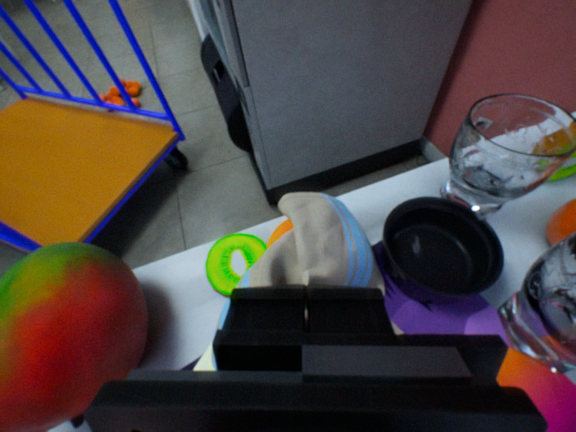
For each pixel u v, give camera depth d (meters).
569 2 0.769
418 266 0.246
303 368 0.068
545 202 0.283
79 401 0.163
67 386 0.157
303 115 1.035
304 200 0.229
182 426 0.063
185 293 0.255
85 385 0.164
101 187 1.211
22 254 1.349
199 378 0.072
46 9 3.570
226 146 1.709
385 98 1.118
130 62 2.490
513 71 0.966
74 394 0.160
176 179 1.573
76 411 0.166
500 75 1.013
